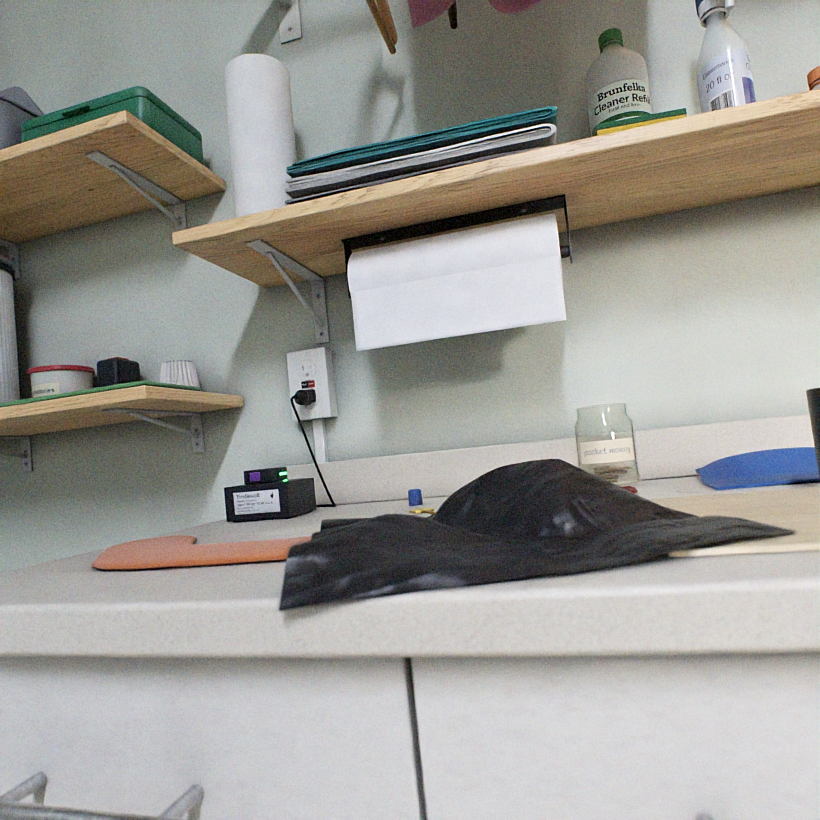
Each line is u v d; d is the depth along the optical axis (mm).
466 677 328
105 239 1125
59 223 1111
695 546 327
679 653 278
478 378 929
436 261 766
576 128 897
